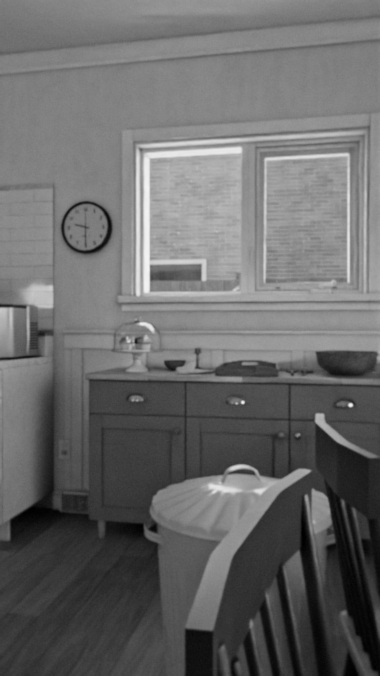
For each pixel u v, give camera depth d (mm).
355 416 2587
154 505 1456
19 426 2956
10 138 3395
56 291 3349
